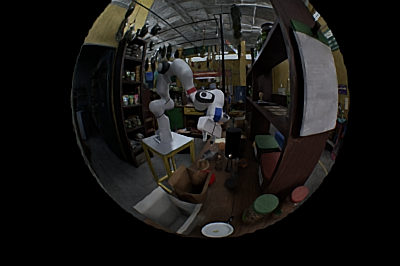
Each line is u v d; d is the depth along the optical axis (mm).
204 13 4142
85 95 1904
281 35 240
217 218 183
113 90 1190
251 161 559
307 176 152
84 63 1539
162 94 824
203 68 8342
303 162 163
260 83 806
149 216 78
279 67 5771
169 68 720
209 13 4096
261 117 827
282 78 5458
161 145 795
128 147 1193
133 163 1237
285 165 180
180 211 186
